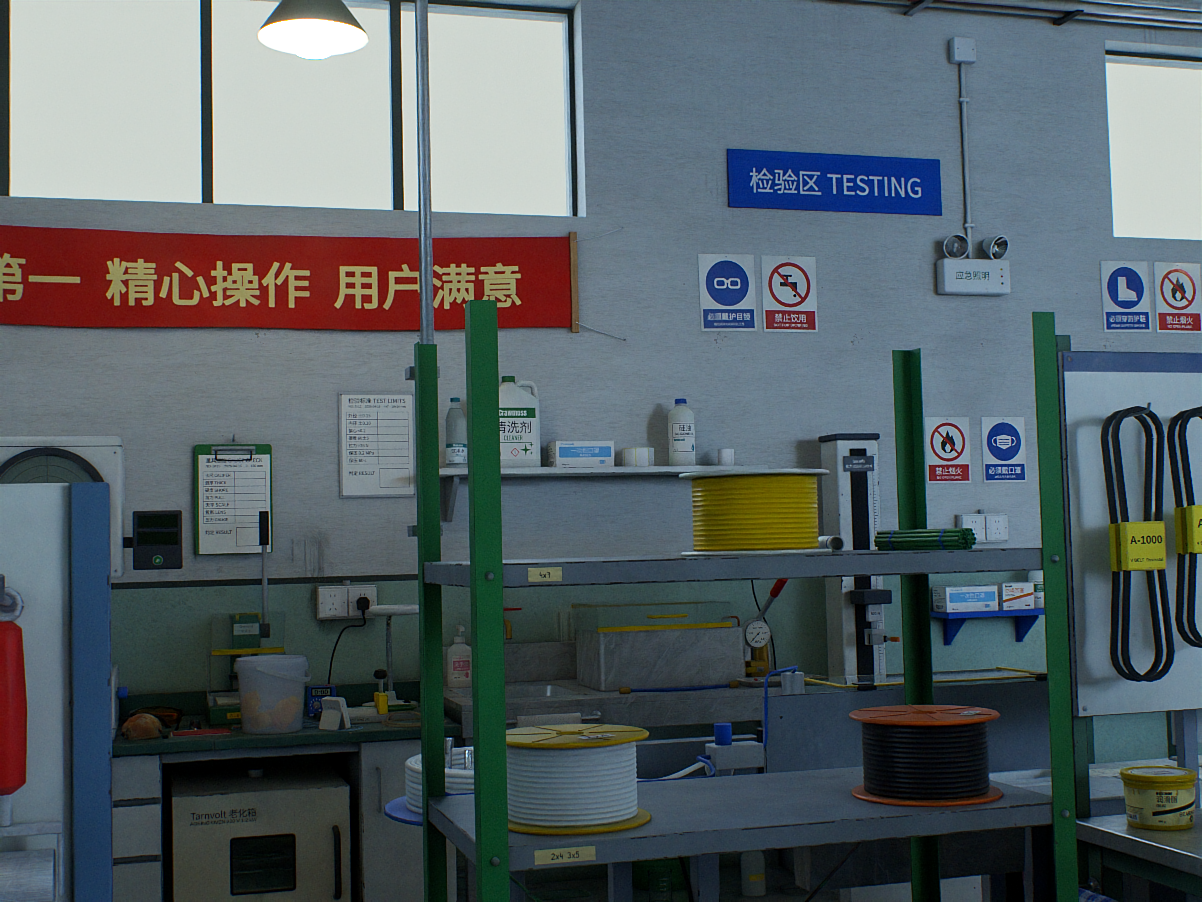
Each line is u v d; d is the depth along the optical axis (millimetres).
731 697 4421
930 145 5416
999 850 3082
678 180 5143
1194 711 2844
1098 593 2607
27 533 980
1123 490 2535
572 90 5165
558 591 4936
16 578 976
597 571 2012
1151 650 2629
